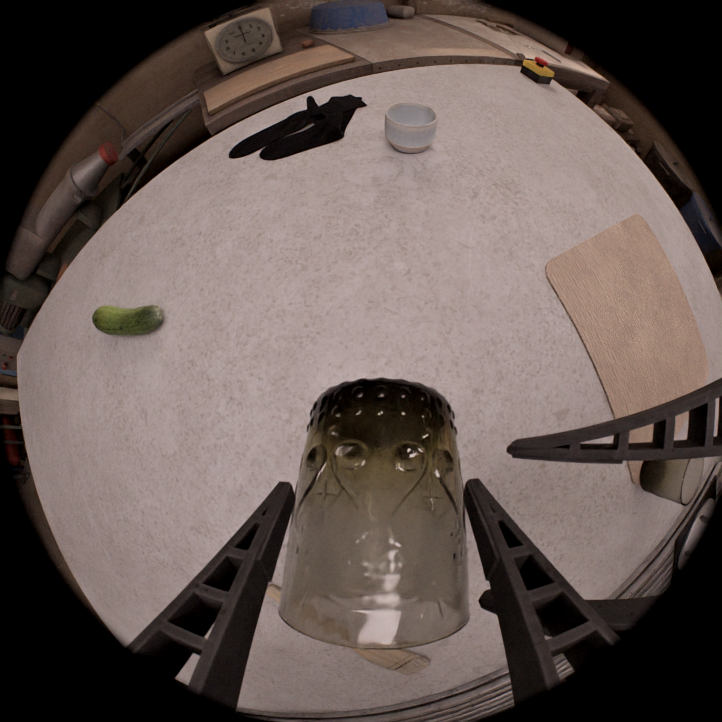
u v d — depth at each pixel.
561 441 0.068
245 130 0.391
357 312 0.324
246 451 0.307
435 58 0.458
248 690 0.232
